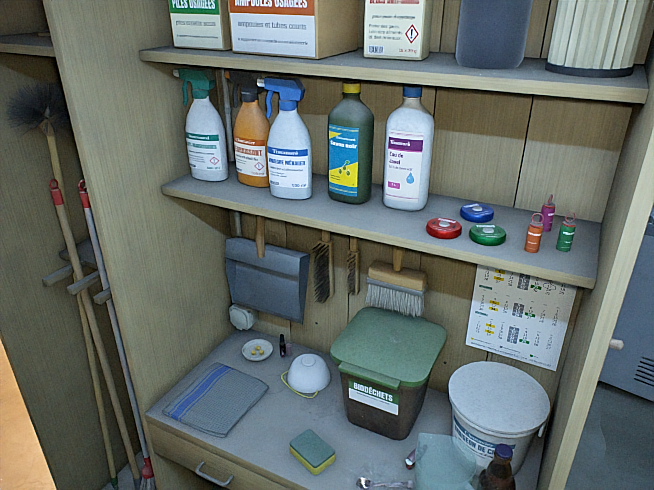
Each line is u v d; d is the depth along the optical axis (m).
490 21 0.804
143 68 1.092
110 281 1.151
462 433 1.128
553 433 0.996
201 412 1.309
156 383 1.344
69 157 1.599
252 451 1.217
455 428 1.156
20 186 1.477
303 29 0.920
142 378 1.292
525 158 1.038
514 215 1.053
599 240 0.954
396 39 0.916
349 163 1.056
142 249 1.199
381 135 1.160
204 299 1.456
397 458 1.198
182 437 1.284
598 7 0.734
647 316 2.228
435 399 1.363
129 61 1.056
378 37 0.928
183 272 1.349
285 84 1.031
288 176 1.102
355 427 1.280
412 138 0.996
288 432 1.267
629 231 0.613
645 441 2.229
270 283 1.417
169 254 1.286
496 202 1.103
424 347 1.173
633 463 2.130
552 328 1.159
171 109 1.189
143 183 1.159
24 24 1.392
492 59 0.827
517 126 1.019
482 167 1.085
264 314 1.584
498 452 0.980
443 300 1.266
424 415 1.314
